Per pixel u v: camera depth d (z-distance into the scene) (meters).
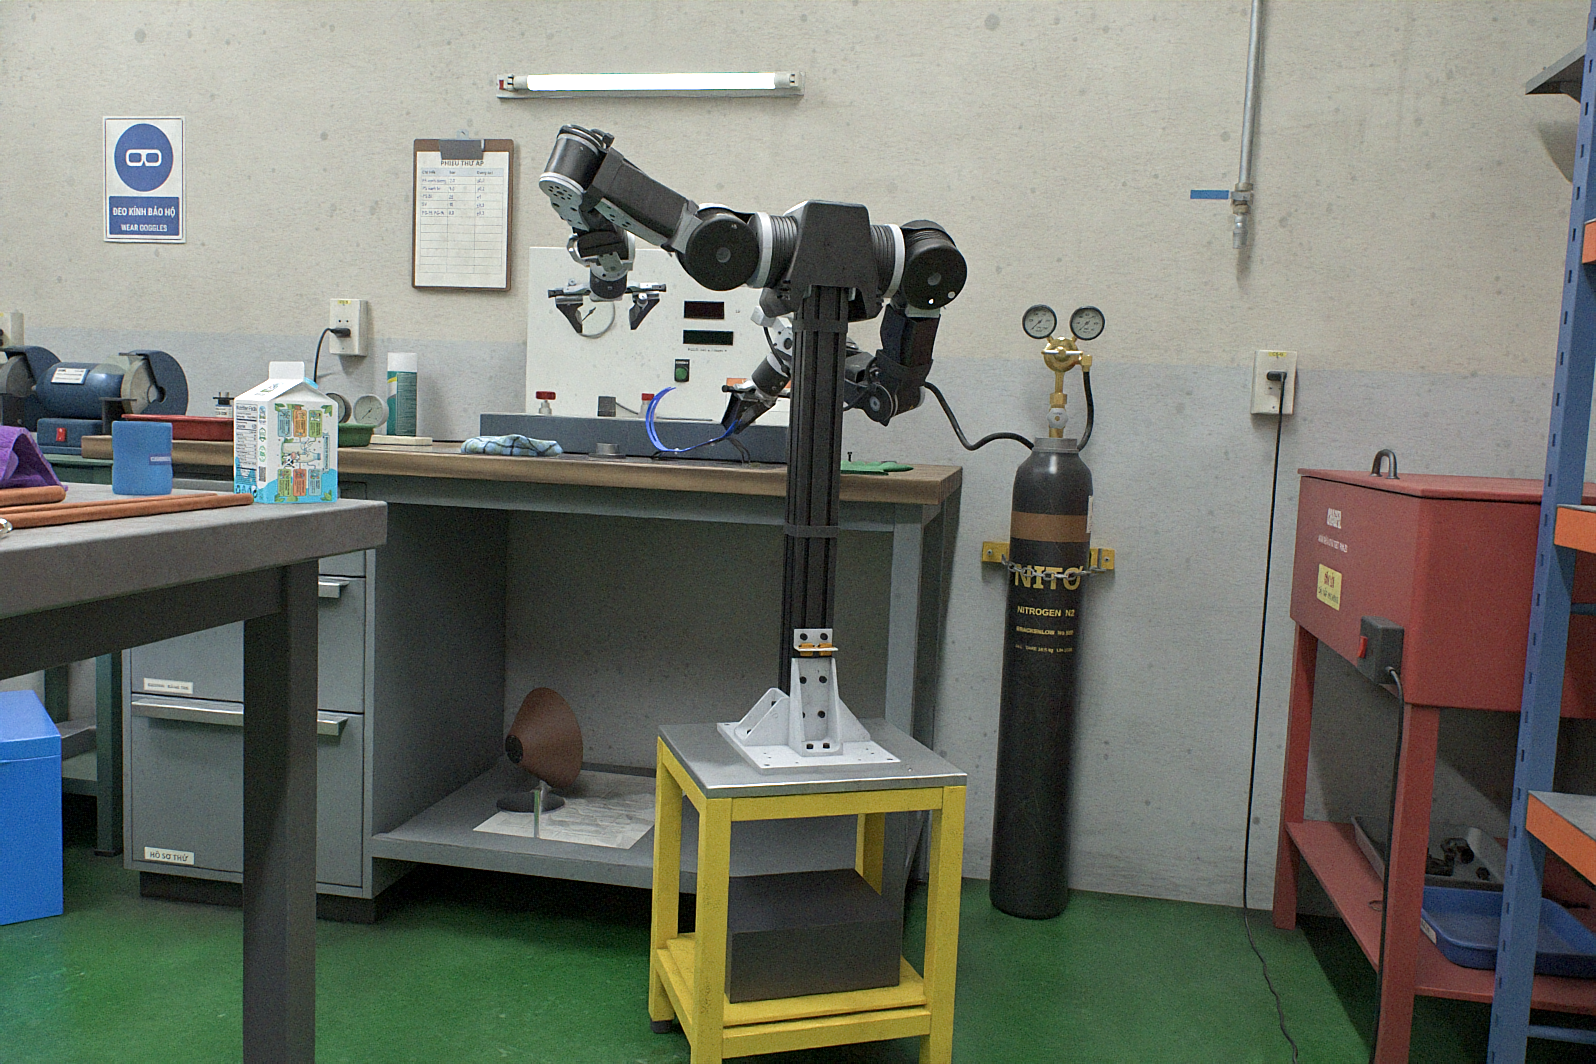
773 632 2.651
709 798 1.592
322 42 2.733
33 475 0.951
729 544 2.653
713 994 1.619
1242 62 2.384
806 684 1.762
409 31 2.693
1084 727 2.544
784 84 2.513
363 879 2.219
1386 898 1.657
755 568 2.647
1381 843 2.288
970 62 2.479
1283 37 2.367
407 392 2.668
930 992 1.722
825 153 2.547
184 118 2.805
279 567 1.021
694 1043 1.634
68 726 2.881
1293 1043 1.949
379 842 2.202
